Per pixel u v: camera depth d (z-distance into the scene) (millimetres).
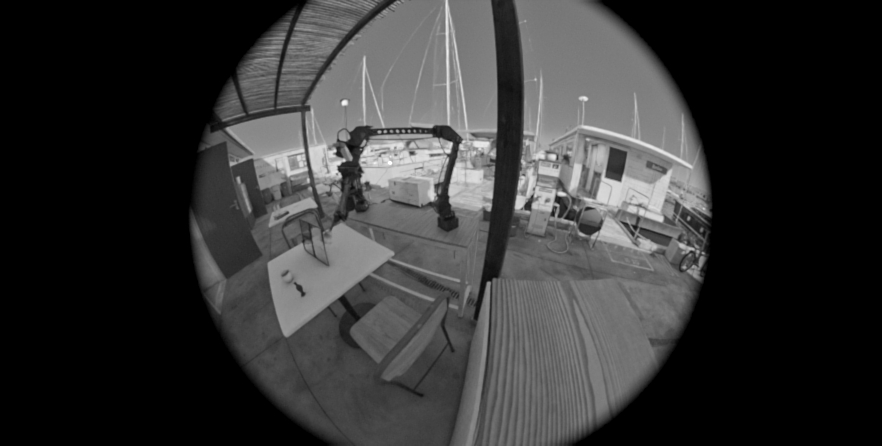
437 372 685
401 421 350
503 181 539
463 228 913
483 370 266
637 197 2805
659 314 468
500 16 251
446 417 402
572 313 354
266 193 3935
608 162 3139
